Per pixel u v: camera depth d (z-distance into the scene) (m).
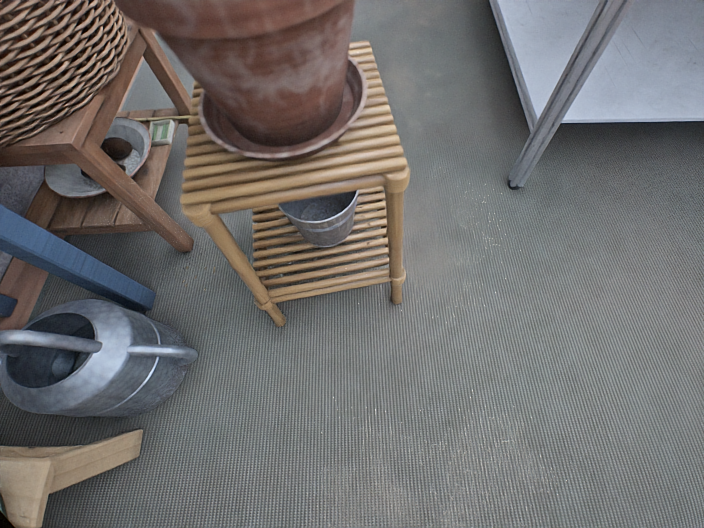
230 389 0.703
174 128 0.883
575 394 0.677
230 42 0.262
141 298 0.756
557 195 0.911
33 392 0.515
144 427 0.674
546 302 0.770
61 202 0.784
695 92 0.777
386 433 0.656
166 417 0.681
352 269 0.656
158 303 0.799
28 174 0.932
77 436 0.669
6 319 0.795
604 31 0.553
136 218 0.749
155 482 0.629
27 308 0.807
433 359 0.719
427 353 0.726
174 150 1.035
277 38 0.268
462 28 1.293
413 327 0.754
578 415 0.659
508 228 0.867
